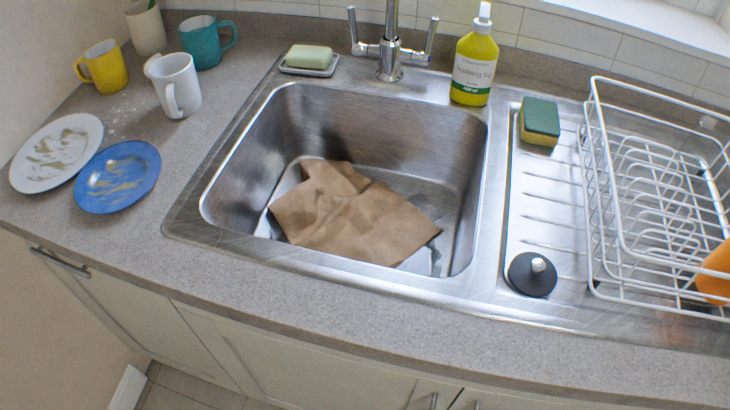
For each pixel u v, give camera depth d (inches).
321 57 31.59
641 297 20.47
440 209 33.28
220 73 32.94
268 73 32.47
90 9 31.64
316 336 19.75
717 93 27.52
